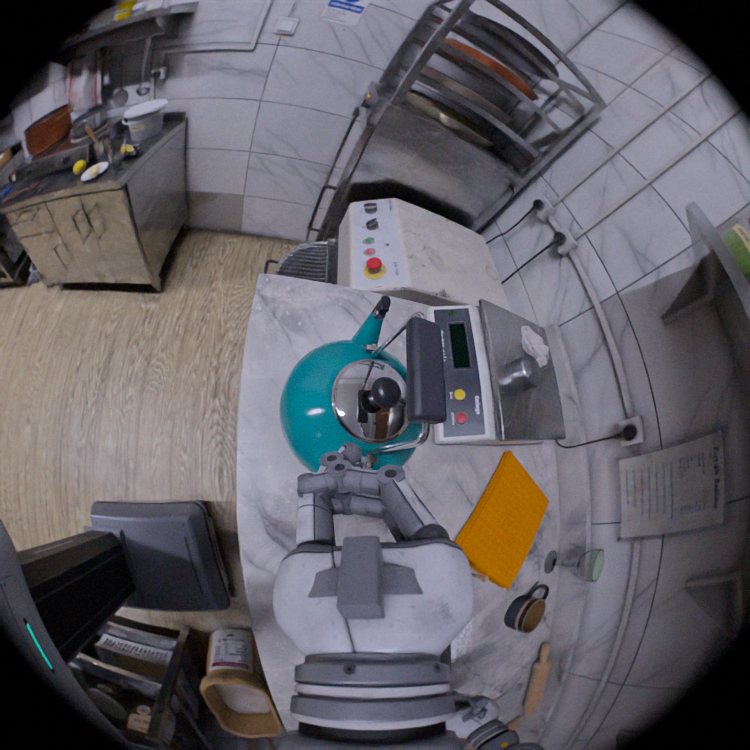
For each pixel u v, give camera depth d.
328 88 0.695
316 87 0.682
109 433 0.826
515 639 0.381
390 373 0.337
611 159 0.413
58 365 0.735
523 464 0.560
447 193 0.814
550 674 0.319
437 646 0.060
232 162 0.980
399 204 0.761
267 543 0.312
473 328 0.514
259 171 1.076
